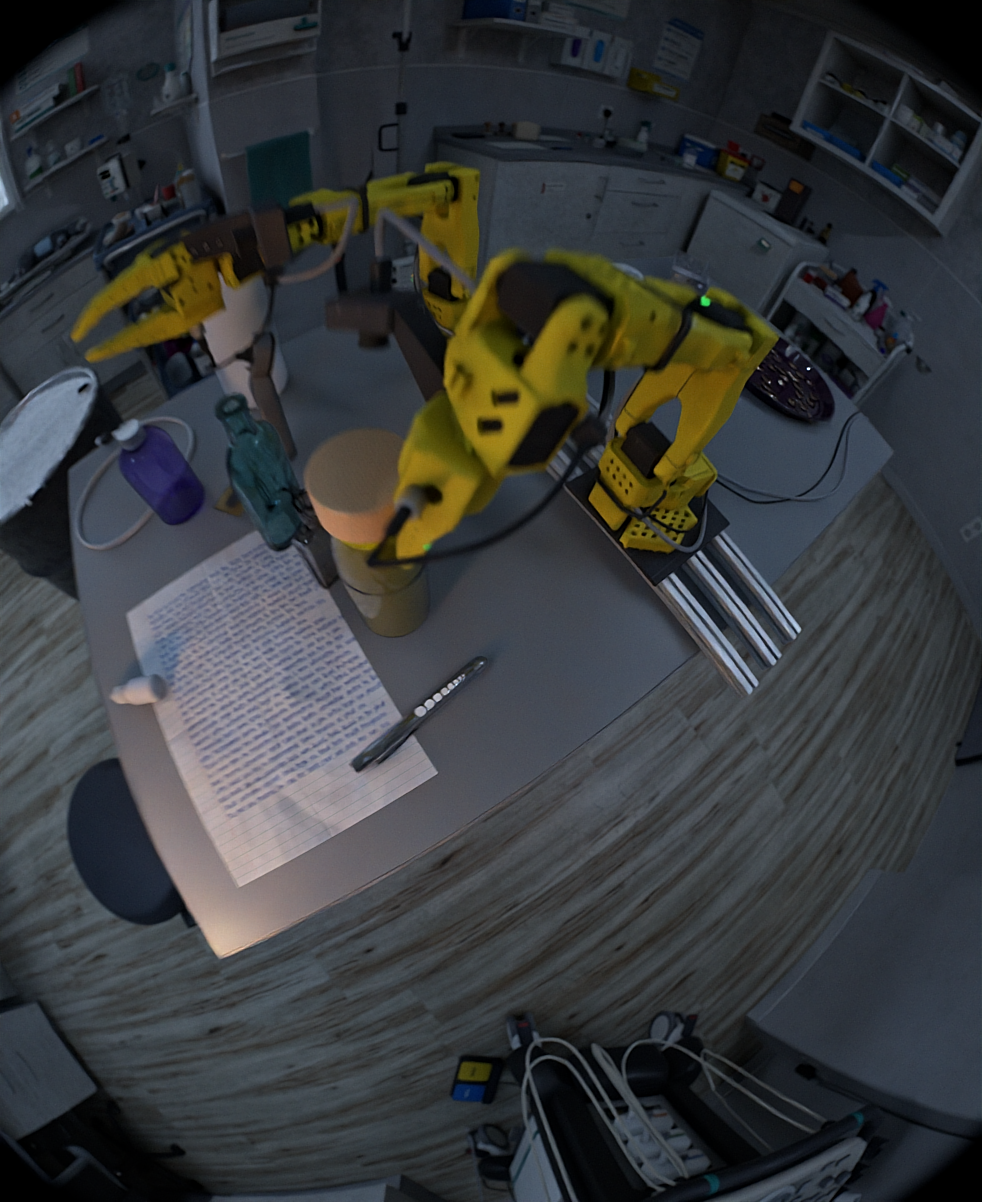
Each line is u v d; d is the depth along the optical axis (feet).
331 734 1.178
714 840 3.721
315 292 4.160
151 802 1.033
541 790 3.799
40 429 2.002
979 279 2.176
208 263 0.595
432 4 1.309
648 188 4.140
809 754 4.097
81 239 2.661
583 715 1.263
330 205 0.539
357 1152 2.078
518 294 0.447
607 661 1.327
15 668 3.490
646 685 1.311
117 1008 2.321
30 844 2.811
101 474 1.407
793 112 2.592
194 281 0.603
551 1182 1.175
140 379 5.210
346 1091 2.470
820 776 4.013
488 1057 2.778
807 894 3.514
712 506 1.474
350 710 1.207
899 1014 1.483
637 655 1.342
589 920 3.395
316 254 3.701
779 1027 2.479
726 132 3.931
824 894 3.509
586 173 3.639
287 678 1.218
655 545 1.339
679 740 4.056
